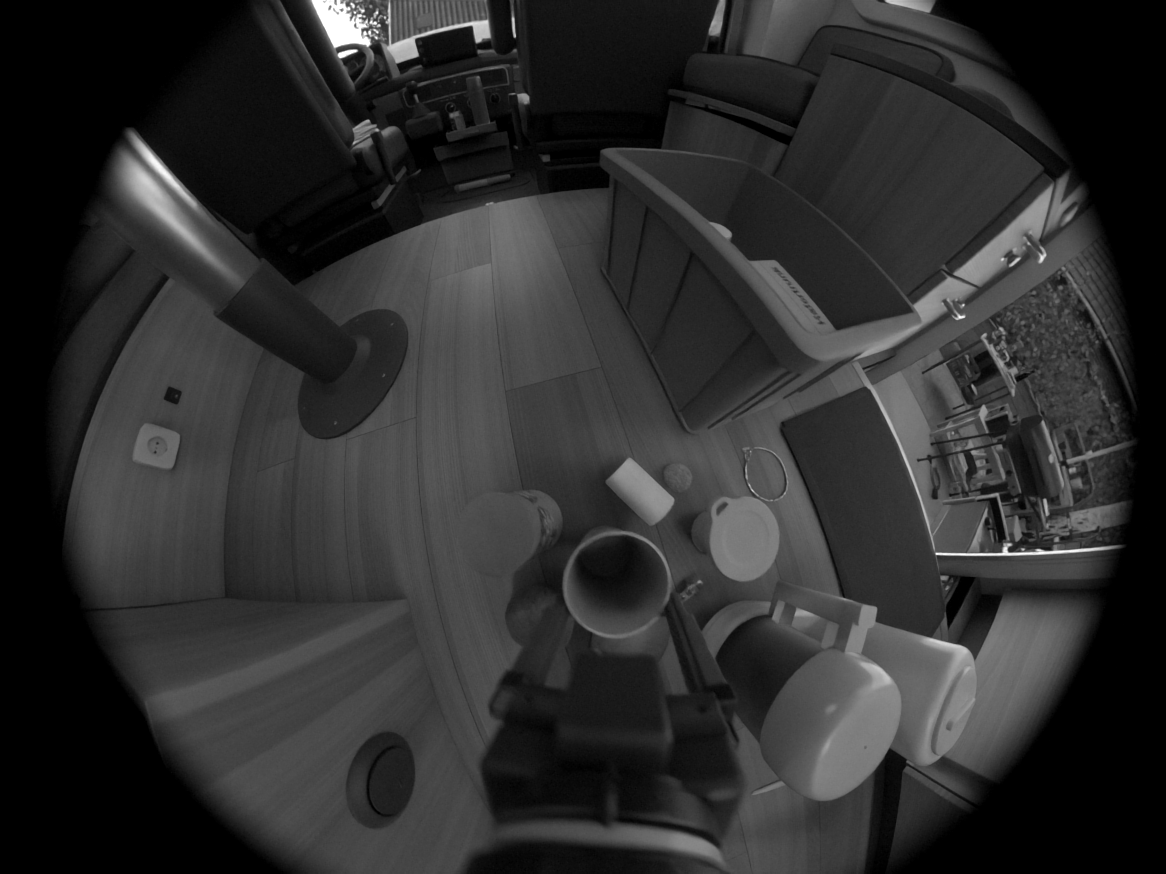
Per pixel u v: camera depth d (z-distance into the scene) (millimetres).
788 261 296
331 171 307
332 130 229
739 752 157
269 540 231
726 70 215
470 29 335
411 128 579
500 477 298
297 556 231
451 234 507
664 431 325
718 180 299
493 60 485
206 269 85
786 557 261
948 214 91
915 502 272
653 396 344
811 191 245
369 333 368
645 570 202
